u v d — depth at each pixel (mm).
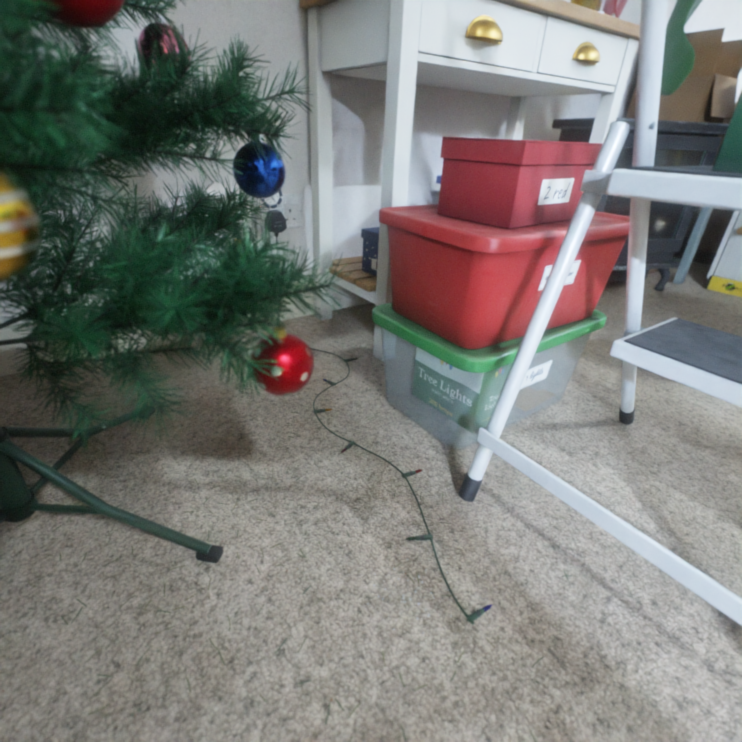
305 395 924
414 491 687
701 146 1426
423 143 1332
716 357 612
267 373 364
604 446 810
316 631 489
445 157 692
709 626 514
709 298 1635
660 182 439
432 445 792
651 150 509
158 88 411
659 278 1856
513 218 641
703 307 1540
